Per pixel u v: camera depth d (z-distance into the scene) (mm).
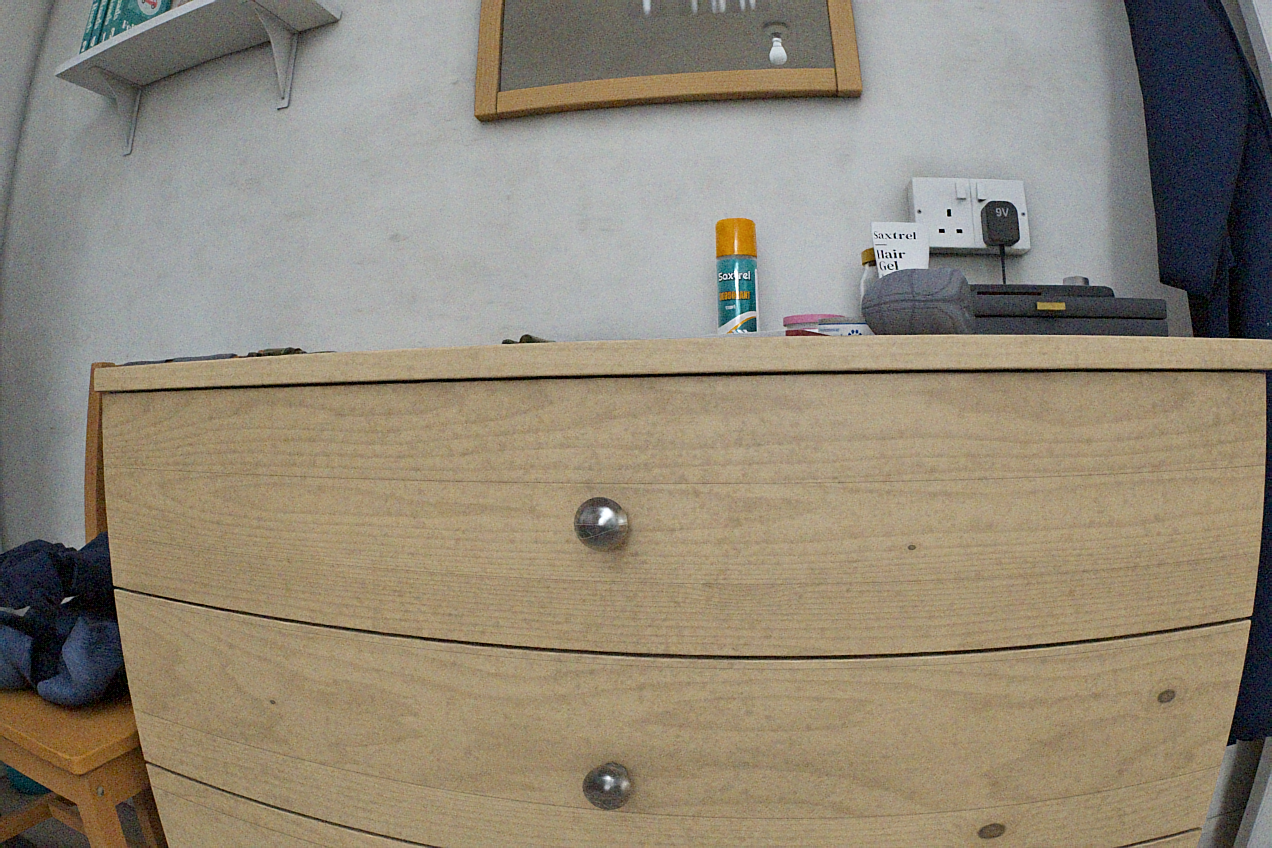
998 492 471
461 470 539
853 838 486
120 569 609
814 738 493
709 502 507
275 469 570
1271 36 661
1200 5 610
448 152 1010
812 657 500
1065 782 456
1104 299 600
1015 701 466
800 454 496
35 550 715
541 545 528
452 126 1009
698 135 947
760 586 501
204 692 590
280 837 578
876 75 904
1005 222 813
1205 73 597
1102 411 457
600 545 489
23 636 640
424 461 544
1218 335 617
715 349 500
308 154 1054
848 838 487
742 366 496
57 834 944
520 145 990
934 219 858
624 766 518
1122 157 840
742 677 503
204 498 585
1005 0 866
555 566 527
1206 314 631
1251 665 504
